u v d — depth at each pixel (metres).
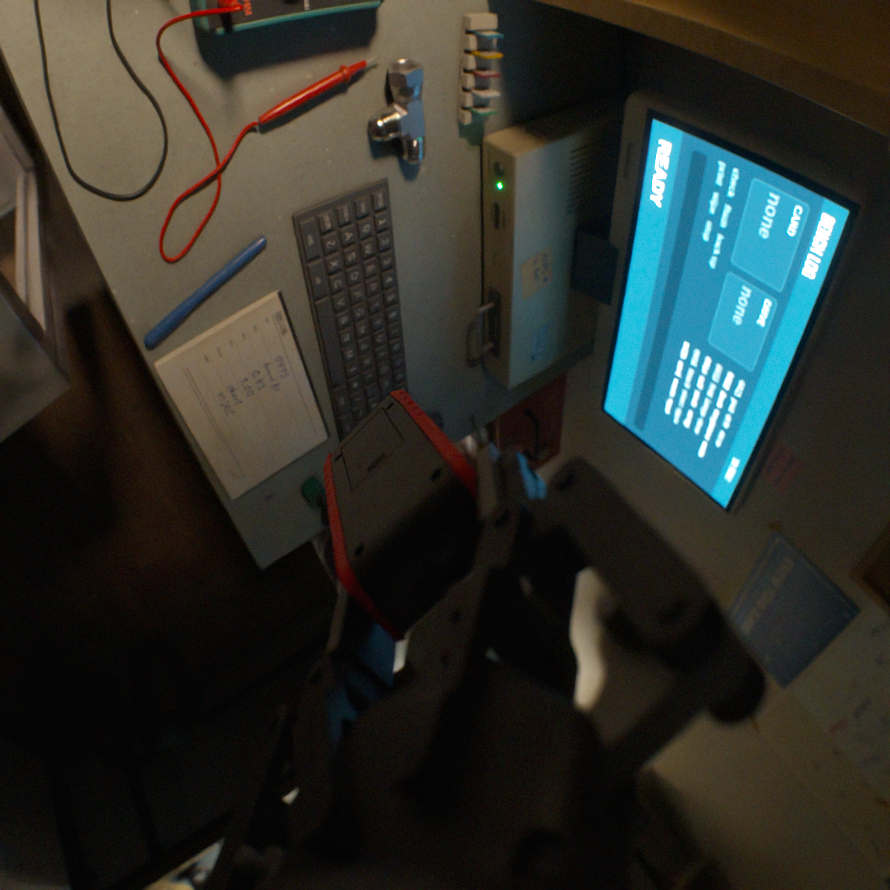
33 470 1.291
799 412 0.700
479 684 0.103
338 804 0.099
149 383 1.369
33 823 1.517
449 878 0.061
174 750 2.035
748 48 0.313
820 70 0.280
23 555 1.396
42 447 1.276
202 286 0.506
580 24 0.577
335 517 0.202
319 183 0.522
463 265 0.689
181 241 0.476
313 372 0.648
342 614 0.174
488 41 0.516
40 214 0.726
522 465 0.160
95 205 0.415
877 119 0.264
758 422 0.581
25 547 1.388
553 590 0.136
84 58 0.351
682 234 0.556
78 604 1.603
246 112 0.445
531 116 0.616
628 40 0.627
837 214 0.414
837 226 0.418
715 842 1.443
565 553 0.129
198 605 1.930
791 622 0.863
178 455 1.542
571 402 1.213
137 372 1.333
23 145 0.821
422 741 0.090
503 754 0.087
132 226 0.442
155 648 1.868
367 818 0.100
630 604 0.086
